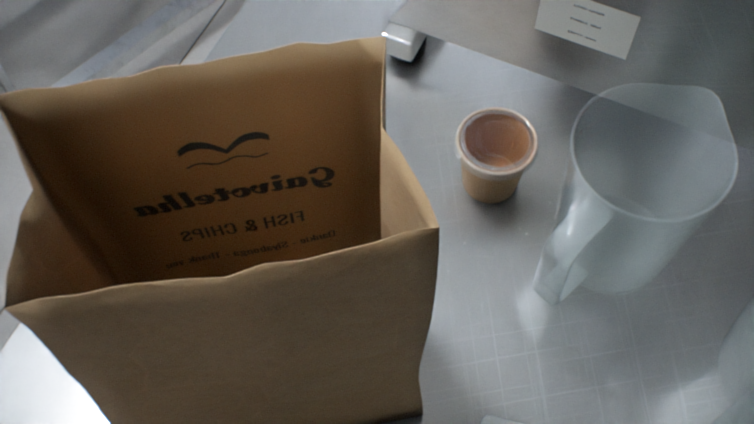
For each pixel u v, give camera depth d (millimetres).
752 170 770
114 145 483
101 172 503
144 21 1807
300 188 570
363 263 412
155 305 409
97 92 443
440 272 721
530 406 671
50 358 684
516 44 745
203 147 506
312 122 508
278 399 563
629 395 676
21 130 455
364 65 469
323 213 604
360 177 574
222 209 572
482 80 811
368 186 587
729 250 734
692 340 697
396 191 457
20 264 399
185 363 475
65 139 469
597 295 714
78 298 387
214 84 461
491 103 799
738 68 663
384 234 513
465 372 683
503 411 669
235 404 555
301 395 566
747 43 640
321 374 538
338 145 532
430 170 766
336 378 555
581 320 704
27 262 406
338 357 518
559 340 696
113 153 489
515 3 705
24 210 402
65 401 668
